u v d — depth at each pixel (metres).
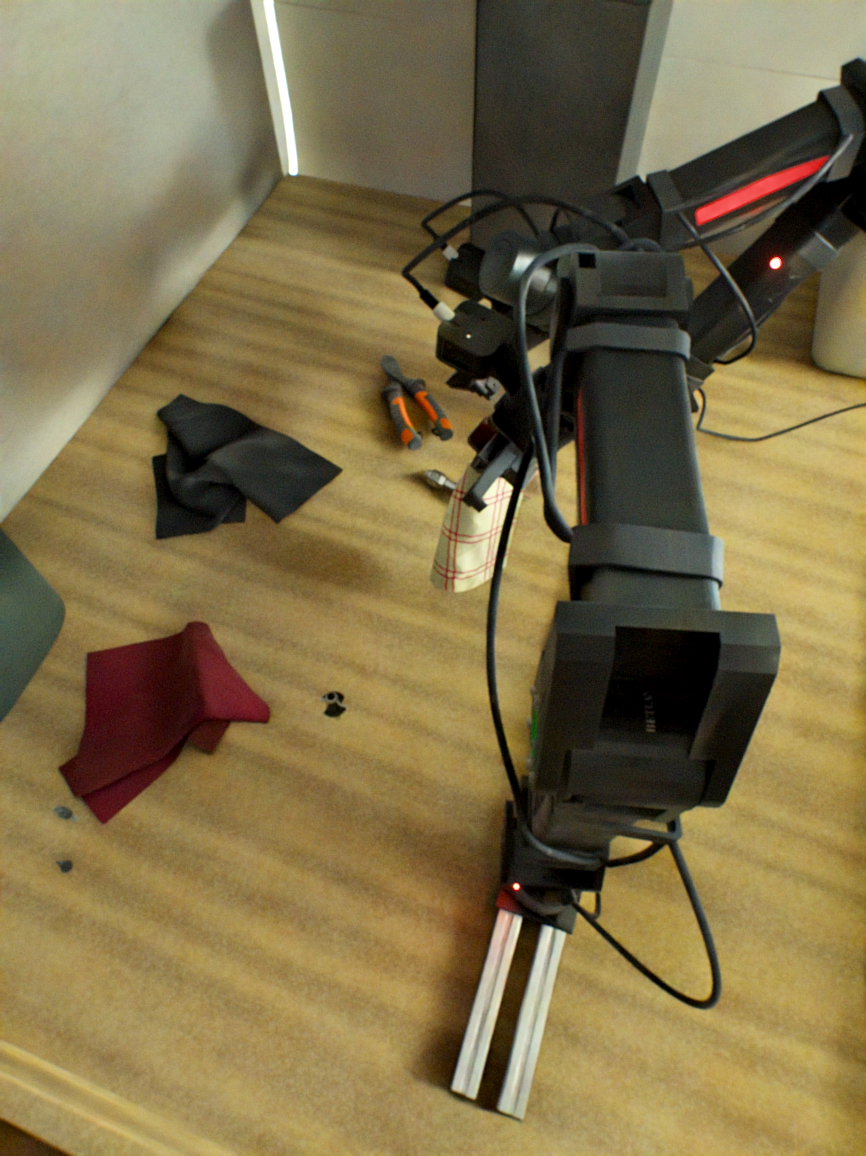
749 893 0.683
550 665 0.307
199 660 0.779
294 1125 0.597
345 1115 0.600
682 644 0.301
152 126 0.993
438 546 0.762
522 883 0.598
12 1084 0.328
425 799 0.734
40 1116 0.322
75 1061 0.623
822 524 0.903
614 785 0.332
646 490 0.333
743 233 1.204
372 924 0.674
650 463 0.342
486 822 0.721
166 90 1.000
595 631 0.289
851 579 0.861
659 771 0.327
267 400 1.034
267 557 0.892
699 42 1.019
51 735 0.777
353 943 0.666
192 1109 0.604
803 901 0.678
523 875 0.607
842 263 0.993
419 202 1.284
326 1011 0.638
